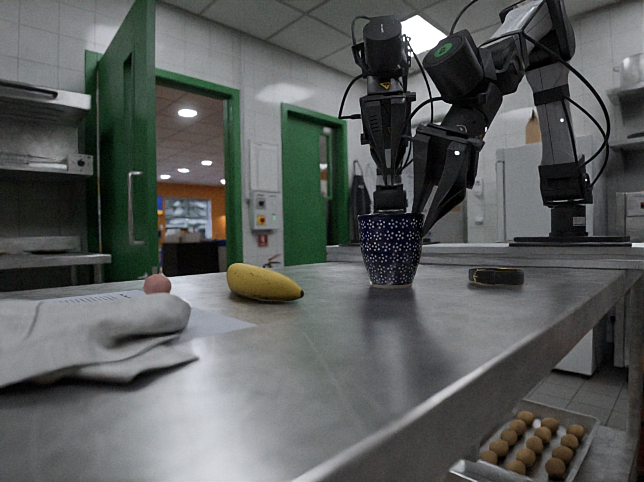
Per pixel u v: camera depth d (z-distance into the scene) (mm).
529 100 3042
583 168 693
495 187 3277
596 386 2198
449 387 172
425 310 343
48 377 174
